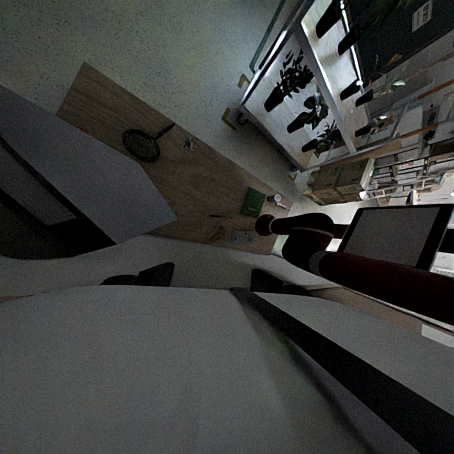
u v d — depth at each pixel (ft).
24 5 1.980
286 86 3.397
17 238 0.593
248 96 3.221
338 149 7.841
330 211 9.129
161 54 2.889
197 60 3.254
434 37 4.469
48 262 0.471
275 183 5.655
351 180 5.278
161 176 1.434
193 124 3.516
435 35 4.429
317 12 2.166
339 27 2.513
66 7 2.165
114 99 1.128
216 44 3.392
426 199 13.026
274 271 1.368
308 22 2.116
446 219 0.884
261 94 3.695
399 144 4.966
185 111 3.356
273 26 4.082
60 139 0.546
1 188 0.445
